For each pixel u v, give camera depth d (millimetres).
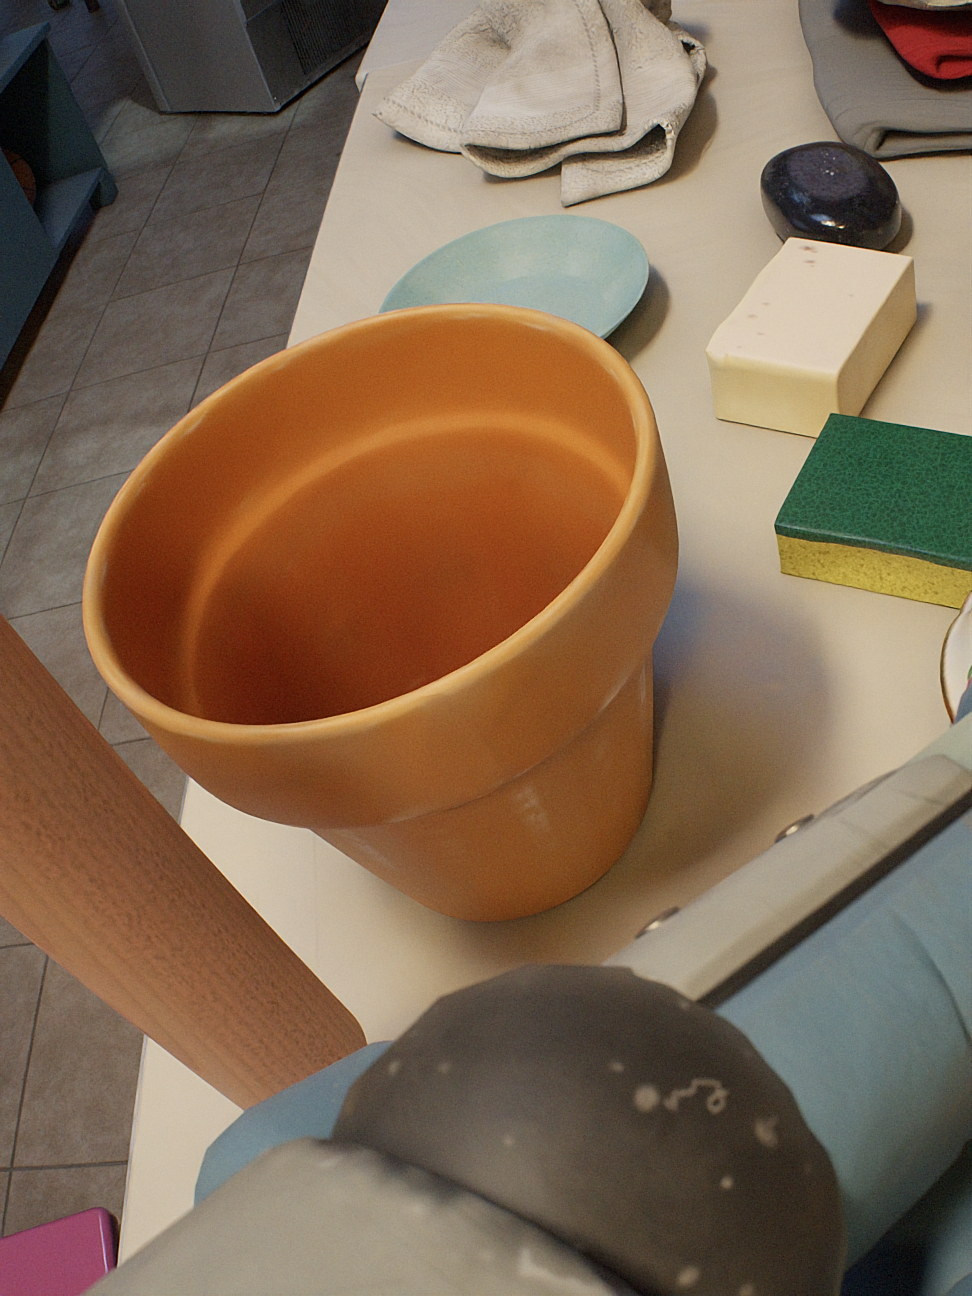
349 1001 352
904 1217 53
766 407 459
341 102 2723
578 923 358
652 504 271
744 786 377
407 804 264
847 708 389
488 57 681
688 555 436
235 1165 65
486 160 601
